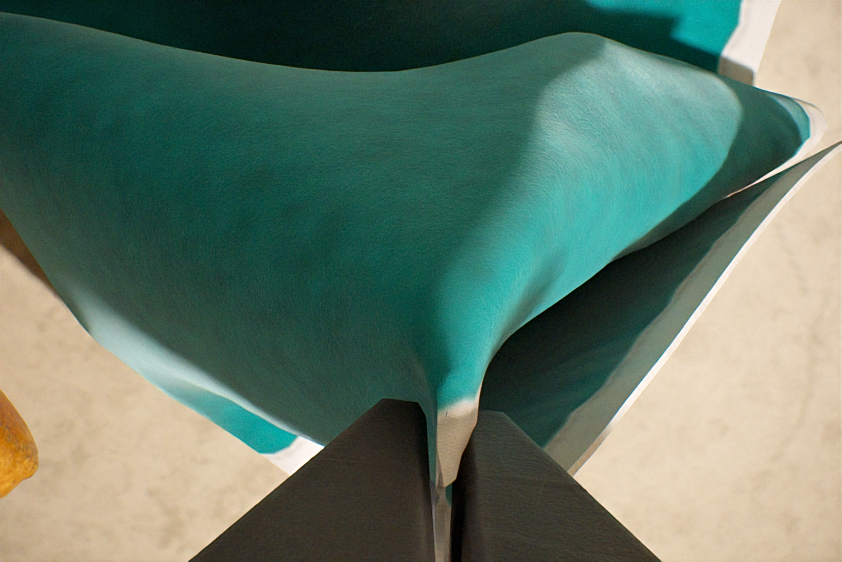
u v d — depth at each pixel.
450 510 0.176
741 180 0.266
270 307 0.197
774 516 0.350
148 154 0.217
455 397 0.165
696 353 0.339
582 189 0.204
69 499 0.345
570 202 0.199
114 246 0.225
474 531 0.154
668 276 0.244
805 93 0.324
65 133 0.230
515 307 0.186
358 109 0.214
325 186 0.196
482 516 0.155
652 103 0.243
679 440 0.344
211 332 0.214
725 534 0.350
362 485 0.158
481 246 0.181
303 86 0.225
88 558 0.349
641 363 0.211
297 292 0.192
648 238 0.242
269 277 0.196
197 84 0.225
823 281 0.335
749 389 0.341
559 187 0.197
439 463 0.160
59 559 0.348
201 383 0.250
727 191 0.262
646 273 0.253
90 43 0.243
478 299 0.175
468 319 0.172
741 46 0.319
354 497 0.155
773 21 0.317
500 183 0.192
